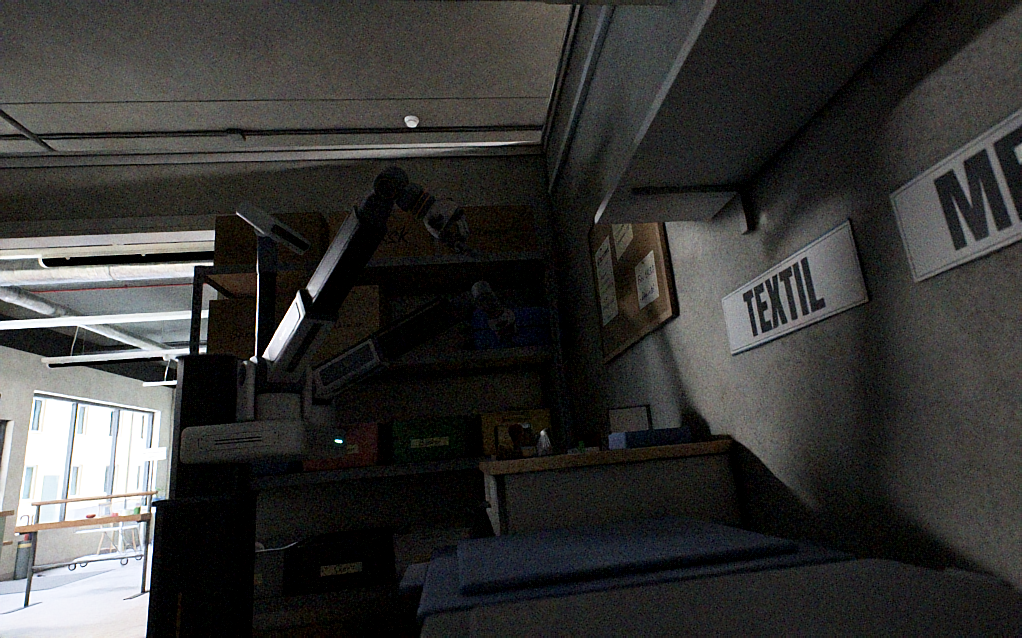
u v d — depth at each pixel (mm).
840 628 364
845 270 779
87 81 3552
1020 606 374
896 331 700
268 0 3079
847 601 419
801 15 624
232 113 3989
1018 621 348
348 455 2226
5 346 7718
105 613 4768
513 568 665
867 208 737
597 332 2222
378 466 2209
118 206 2824
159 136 4146
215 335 2316
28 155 2814
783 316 934
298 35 3342
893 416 714
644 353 1669
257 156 2959
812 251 848
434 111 4179
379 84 3831
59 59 3354
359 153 3027
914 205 656
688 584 513
